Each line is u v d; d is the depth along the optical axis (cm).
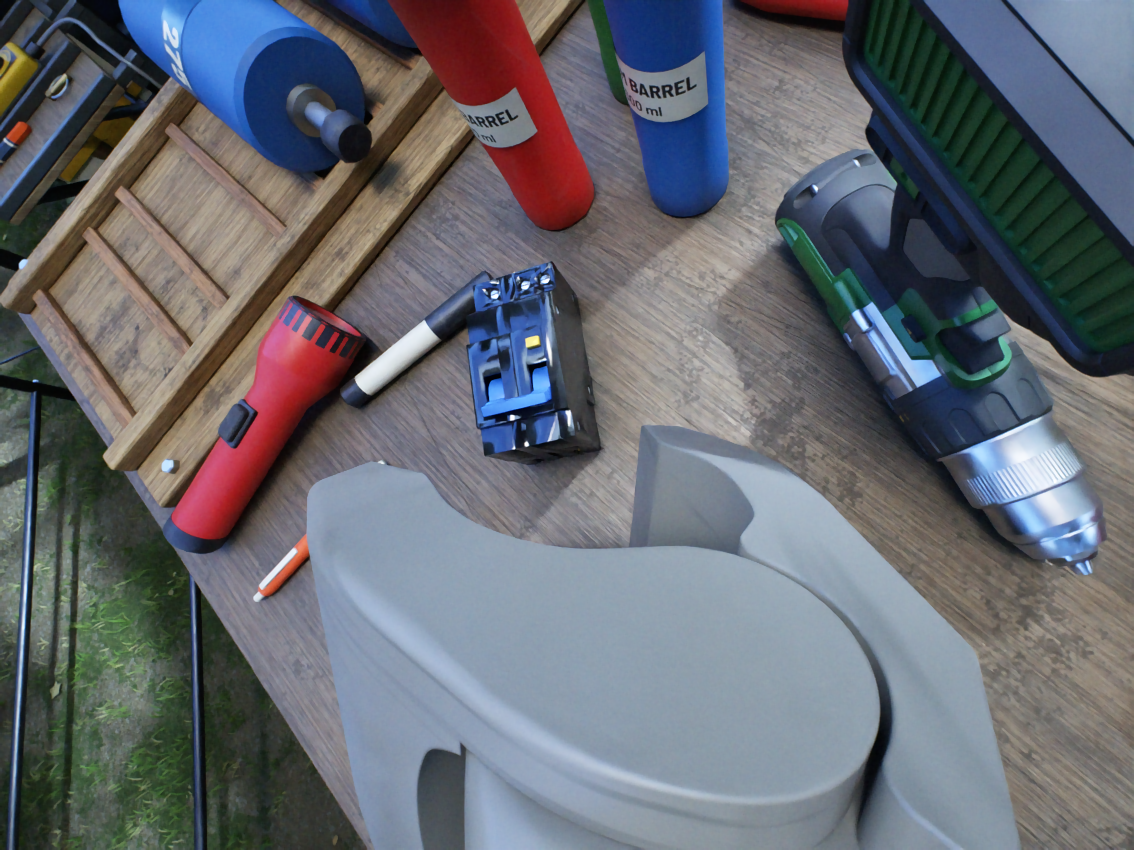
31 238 180.1
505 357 27.9
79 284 48.7
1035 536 22.4
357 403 37.3
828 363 29.7
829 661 6.8
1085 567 22.4
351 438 38.1
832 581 8.3
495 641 6.9
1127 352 9.2
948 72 10.3
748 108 34.2
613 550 8.8
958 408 22.9
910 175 13.3
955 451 23.6
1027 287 11.0
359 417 38.3
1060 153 8.4
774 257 31.8
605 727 5.8
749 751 5.6
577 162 32.7
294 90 36.0
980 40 9.0
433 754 8.1
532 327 27.8
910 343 23.6
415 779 8.1
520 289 31.2
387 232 39.9
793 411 29.8
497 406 26.6
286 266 40.3
